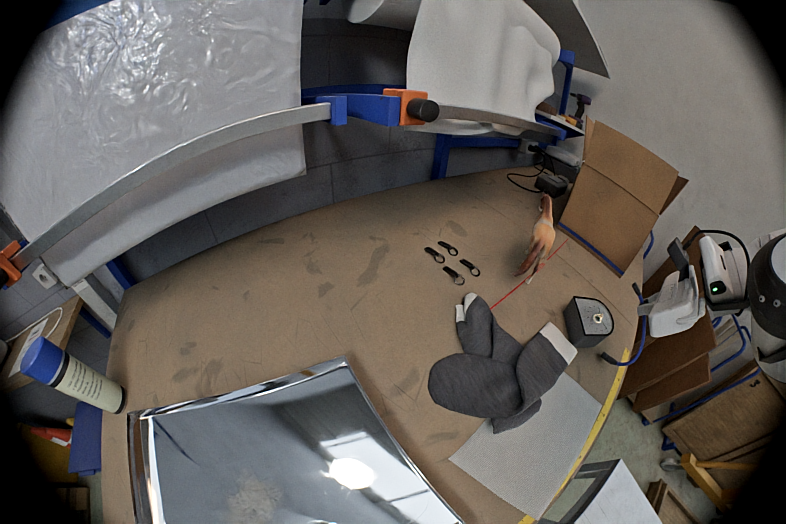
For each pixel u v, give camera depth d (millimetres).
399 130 679
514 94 388
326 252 489
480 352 320
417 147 762
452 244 535
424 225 585
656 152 627
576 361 302
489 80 328
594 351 311
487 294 427
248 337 317
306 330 346
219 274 411
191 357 256
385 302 403
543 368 271
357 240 525
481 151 957
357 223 575
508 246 546
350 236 534
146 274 391
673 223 655
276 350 310
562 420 222
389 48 462
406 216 611
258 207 570
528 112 428
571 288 443
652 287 744
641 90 513
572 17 285
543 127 462
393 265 472
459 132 375
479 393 272
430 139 768
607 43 507
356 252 495
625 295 422
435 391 278
